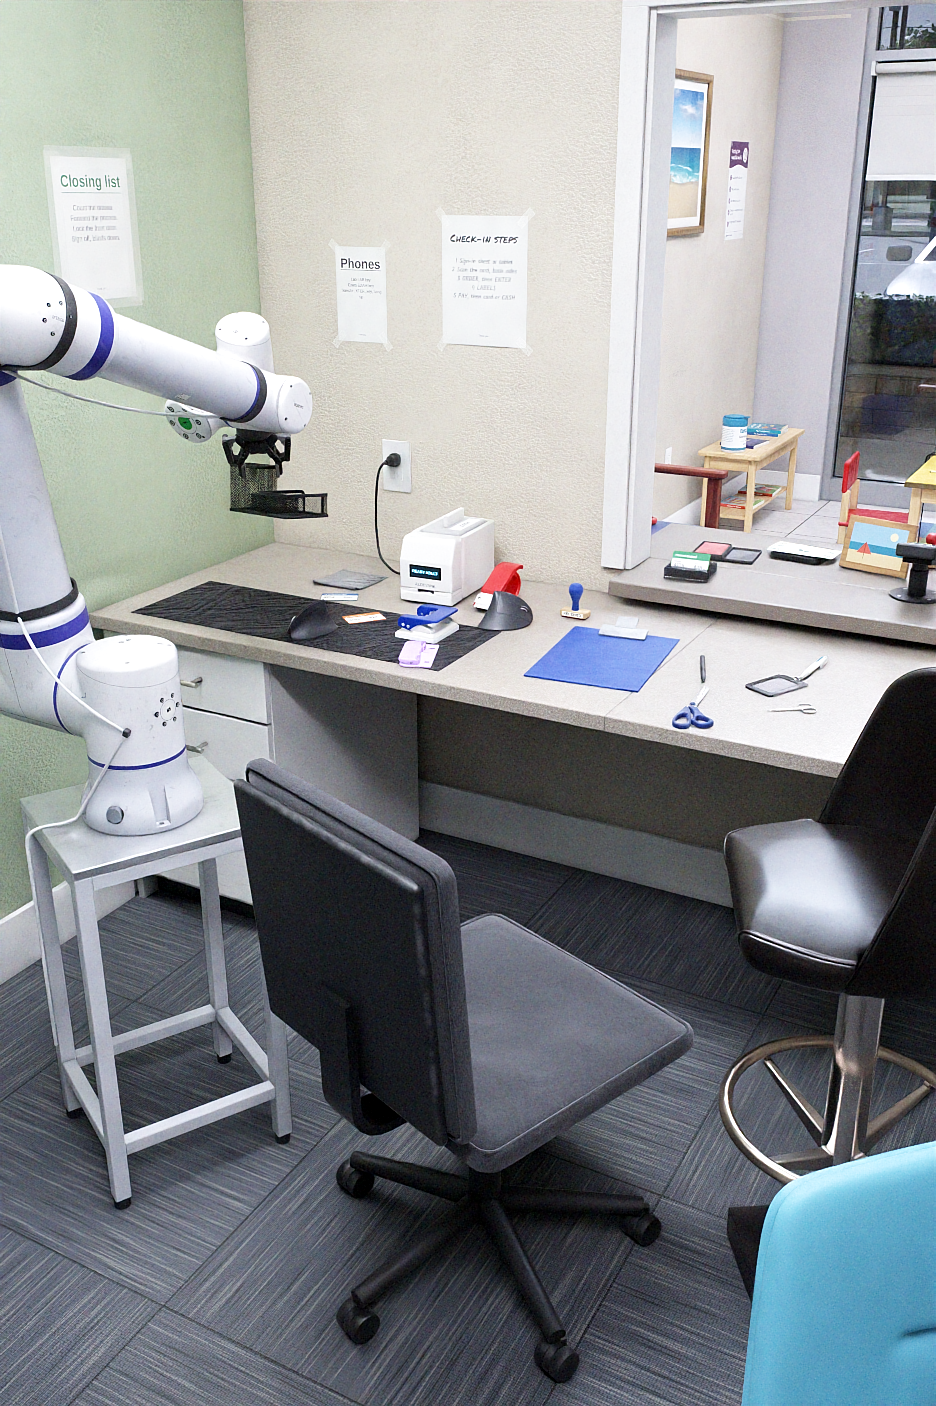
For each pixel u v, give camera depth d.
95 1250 2.147
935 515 6.746
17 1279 2.091
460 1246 2.151
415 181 2.929
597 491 2.965
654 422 2.954
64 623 2.074
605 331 2.830
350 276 3.089
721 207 6.048
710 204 5.913
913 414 8.507
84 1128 2.422
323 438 3.283
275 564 3.262
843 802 1.947
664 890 3.220
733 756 2.242
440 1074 1.631
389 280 3.044
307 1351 1.960
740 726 2.292
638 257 2.737
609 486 2.932
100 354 1.871
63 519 2.790
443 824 3.493
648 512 3.025
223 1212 2.224
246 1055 2.434
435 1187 2.139
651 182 2.690
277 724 2.809
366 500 3.282
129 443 2.924
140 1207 2.236
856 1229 0.816
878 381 8.544
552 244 2.823
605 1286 2.073
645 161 2.667
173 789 2.104
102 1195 2.262
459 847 3.430
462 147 2.849
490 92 2.778
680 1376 1.917
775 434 6.529
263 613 2.891
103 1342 1.977
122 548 2.965
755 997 2.799
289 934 1.803
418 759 3.478
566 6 2.642
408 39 2.827
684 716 2.330
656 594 2.869
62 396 2.726
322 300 3.150
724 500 6.489
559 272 2.836
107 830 2.087
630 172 2.676
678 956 2.947
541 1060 1.871
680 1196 2.255
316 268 3.129
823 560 3.032
